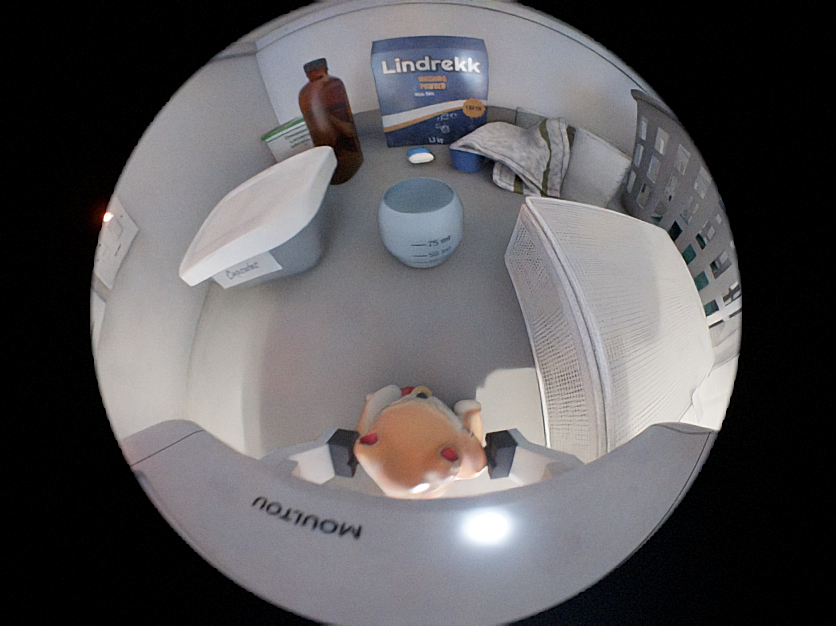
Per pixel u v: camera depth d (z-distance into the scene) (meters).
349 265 0.187
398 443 0.060
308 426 0.127
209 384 0.143
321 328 0.162
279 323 0.168
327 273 0.186
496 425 0.119
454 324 0.154
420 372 0.141
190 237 0.159
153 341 0.097
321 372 0.146
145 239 0.072
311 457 0.058
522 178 0.207
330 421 0.129
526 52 0.127
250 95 0.148
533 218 0.112
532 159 0.193
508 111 0.306
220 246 0.104
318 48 0.124
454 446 0.063
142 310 0.080
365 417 0.091
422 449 0.058
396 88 0.197
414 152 0.258
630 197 0.183
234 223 0.120
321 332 0.160
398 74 0.171
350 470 0.066
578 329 0.084
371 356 0.148
